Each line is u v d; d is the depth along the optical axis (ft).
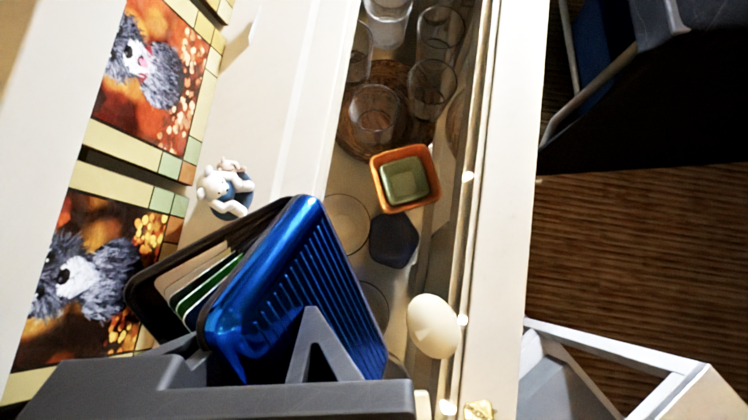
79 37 0.470
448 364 1.409
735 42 1.741
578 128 2.721
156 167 1.168
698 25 1.697
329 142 1.498
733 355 3.784
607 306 3.851
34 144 0.433
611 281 3.898
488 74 1.563
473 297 1.374
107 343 1.066
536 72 1.541
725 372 3.754
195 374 0.324
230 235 0.520
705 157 3.702
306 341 0.408
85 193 0.964
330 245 0.522
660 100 2.300
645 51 1.760
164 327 0.510
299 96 1.495
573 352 3.765
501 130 1.493
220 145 1.360
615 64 2.551
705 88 2.182
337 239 0.545
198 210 1.316
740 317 3.853
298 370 0.378
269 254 0.421
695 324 3.833
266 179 1.340
